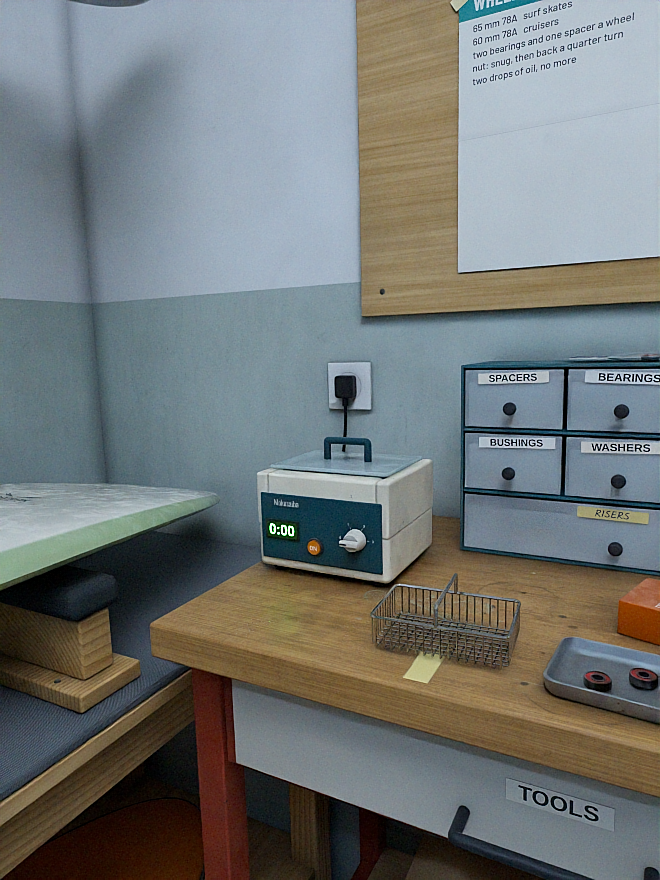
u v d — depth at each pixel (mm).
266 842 1269
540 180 898
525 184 908
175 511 892
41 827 639
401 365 1057
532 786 520
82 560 1177
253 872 1198
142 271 1296
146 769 1523
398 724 539
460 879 908
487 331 981
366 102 1004
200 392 1270
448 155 956
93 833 1197
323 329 1117
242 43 1109
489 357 985
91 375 1388
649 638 592
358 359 1093
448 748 553
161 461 1349
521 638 610
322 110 1057
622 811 489
